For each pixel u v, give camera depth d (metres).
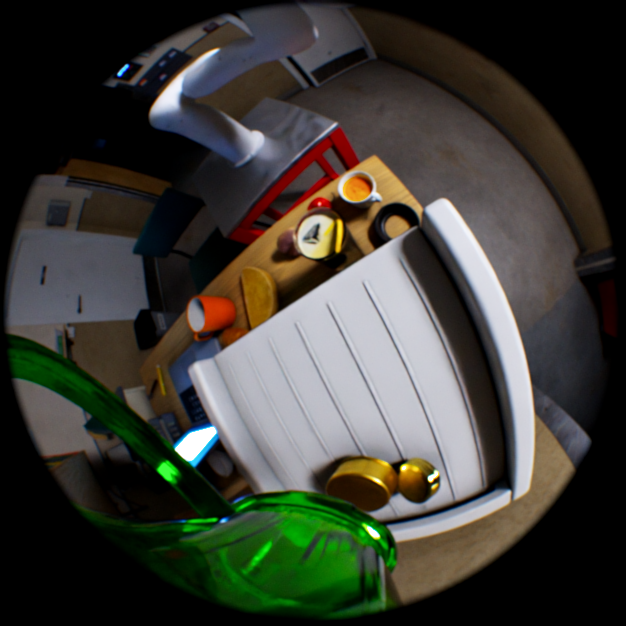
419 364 0.180
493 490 0.113
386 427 0.192
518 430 0.103
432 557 0.094
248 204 0.454
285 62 0.855
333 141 0.404
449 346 0.167
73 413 0.629
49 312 0.699
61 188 0.566
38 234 0.516
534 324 0.695
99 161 1.809
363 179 0.336
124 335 1.370
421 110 0.863
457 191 0.864
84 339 0.982
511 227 0.736
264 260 0.470
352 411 0.208
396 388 0.189
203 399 0.258
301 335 0.228
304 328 0.229
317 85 1.145
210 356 0.535
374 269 0.197
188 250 1.764
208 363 0.281
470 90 0.505
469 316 0.161
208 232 1.634
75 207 0.896
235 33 0.361
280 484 0.252
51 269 0.758
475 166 0.784
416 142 0.925
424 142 0.903
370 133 1.041
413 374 0.181
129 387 1.212
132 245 1.777
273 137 0.427
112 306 1.387
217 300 0.466
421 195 0.957
